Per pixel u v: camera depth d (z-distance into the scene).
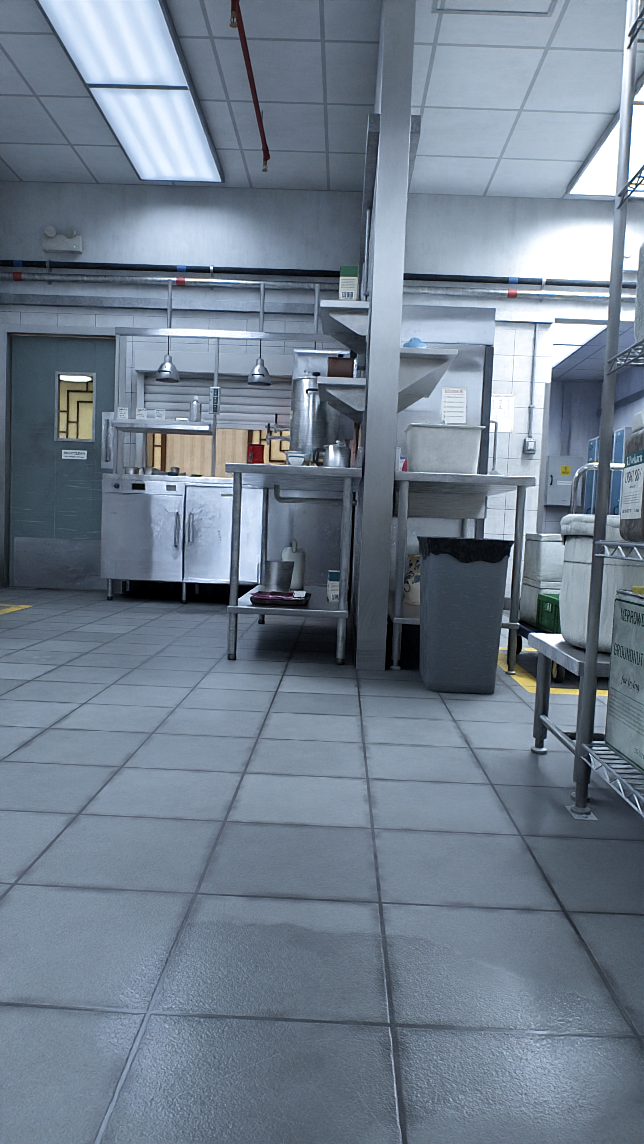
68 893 1.196
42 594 5.682
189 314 5.854
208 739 2.079
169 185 5.777
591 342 8.017
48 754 1.889
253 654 3.459
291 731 2.195
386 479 3.141
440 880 1.295
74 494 6.029
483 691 2.802
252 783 1.742
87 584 6.078
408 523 4.655
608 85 4.253
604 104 4.443
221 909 1.167
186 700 2.520
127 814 1.527
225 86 4.425
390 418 3.122
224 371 5.701
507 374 5.839
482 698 2.735
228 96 4.529
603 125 4.673
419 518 4.652
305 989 0.974
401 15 3.004
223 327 5.856
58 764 1.816
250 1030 0.890
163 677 2.872
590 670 1.605
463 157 5.157
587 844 1.471
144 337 5.873
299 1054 0.852
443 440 3.176
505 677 3.153
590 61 4.043
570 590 1.826
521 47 3.953
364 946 1.080
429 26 3.818
